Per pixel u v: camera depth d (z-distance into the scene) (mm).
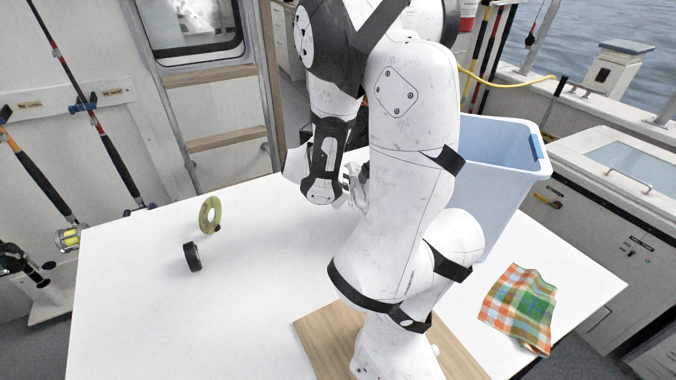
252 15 1135
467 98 2175
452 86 327
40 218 1336
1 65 1011
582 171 1297
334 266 437
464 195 762
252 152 1630
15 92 1051
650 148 1418
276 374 669
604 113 1622
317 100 545
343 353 692
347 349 699
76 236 1246
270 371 674
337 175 647
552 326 755
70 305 1503
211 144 1333
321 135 567
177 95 1305
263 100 1345
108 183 1383
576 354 1437
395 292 416
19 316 1557
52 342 1466
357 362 668
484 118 863
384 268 403
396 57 322
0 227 1285
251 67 1226
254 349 709
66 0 993
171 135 1388
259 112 1518
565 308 791
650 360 1258
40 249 1413
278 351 706
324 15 330
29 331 1506
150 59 1069
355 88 367
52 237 1406
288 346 715
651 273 1167
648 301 1203
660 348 1214
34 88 1073
